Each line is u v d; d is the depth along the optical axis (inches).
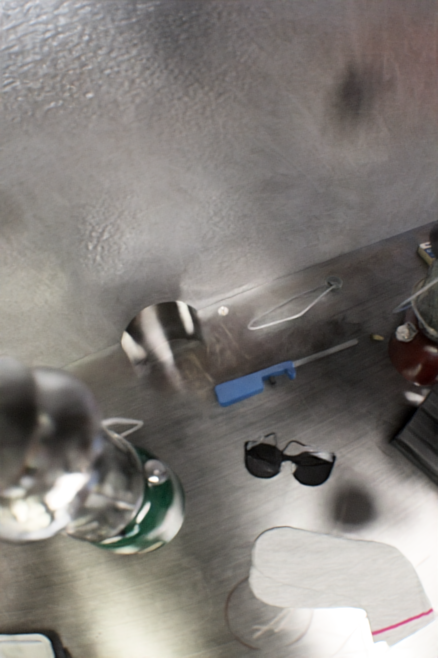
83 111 12.73
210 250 22.20
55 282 19.16
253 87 14.65
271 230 22.85
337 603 13.49
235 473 18.75
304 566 14.87
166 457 19.81
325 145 18.86
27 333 21.06
